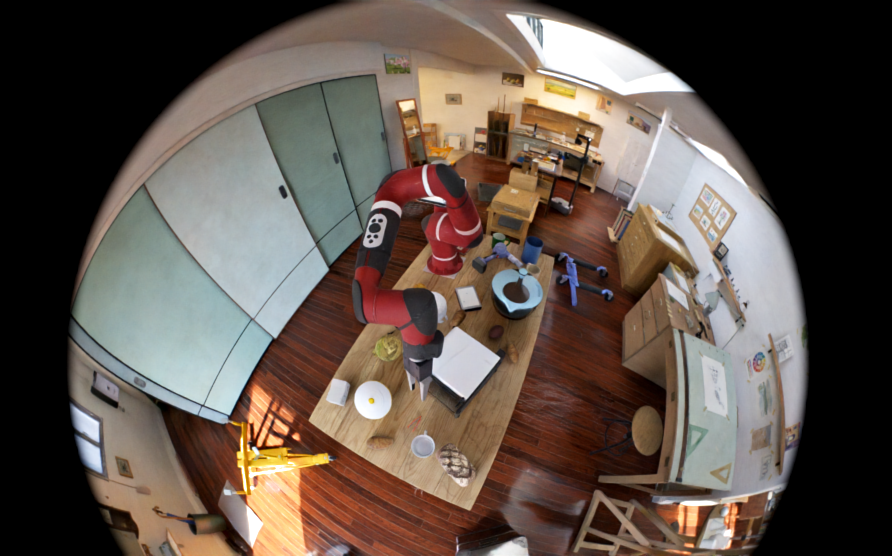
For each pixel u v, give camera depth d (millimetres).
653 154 1147
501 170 3566
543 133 3096
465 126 3689
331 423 915
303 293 2146
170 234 586
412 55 1049
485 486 1422
